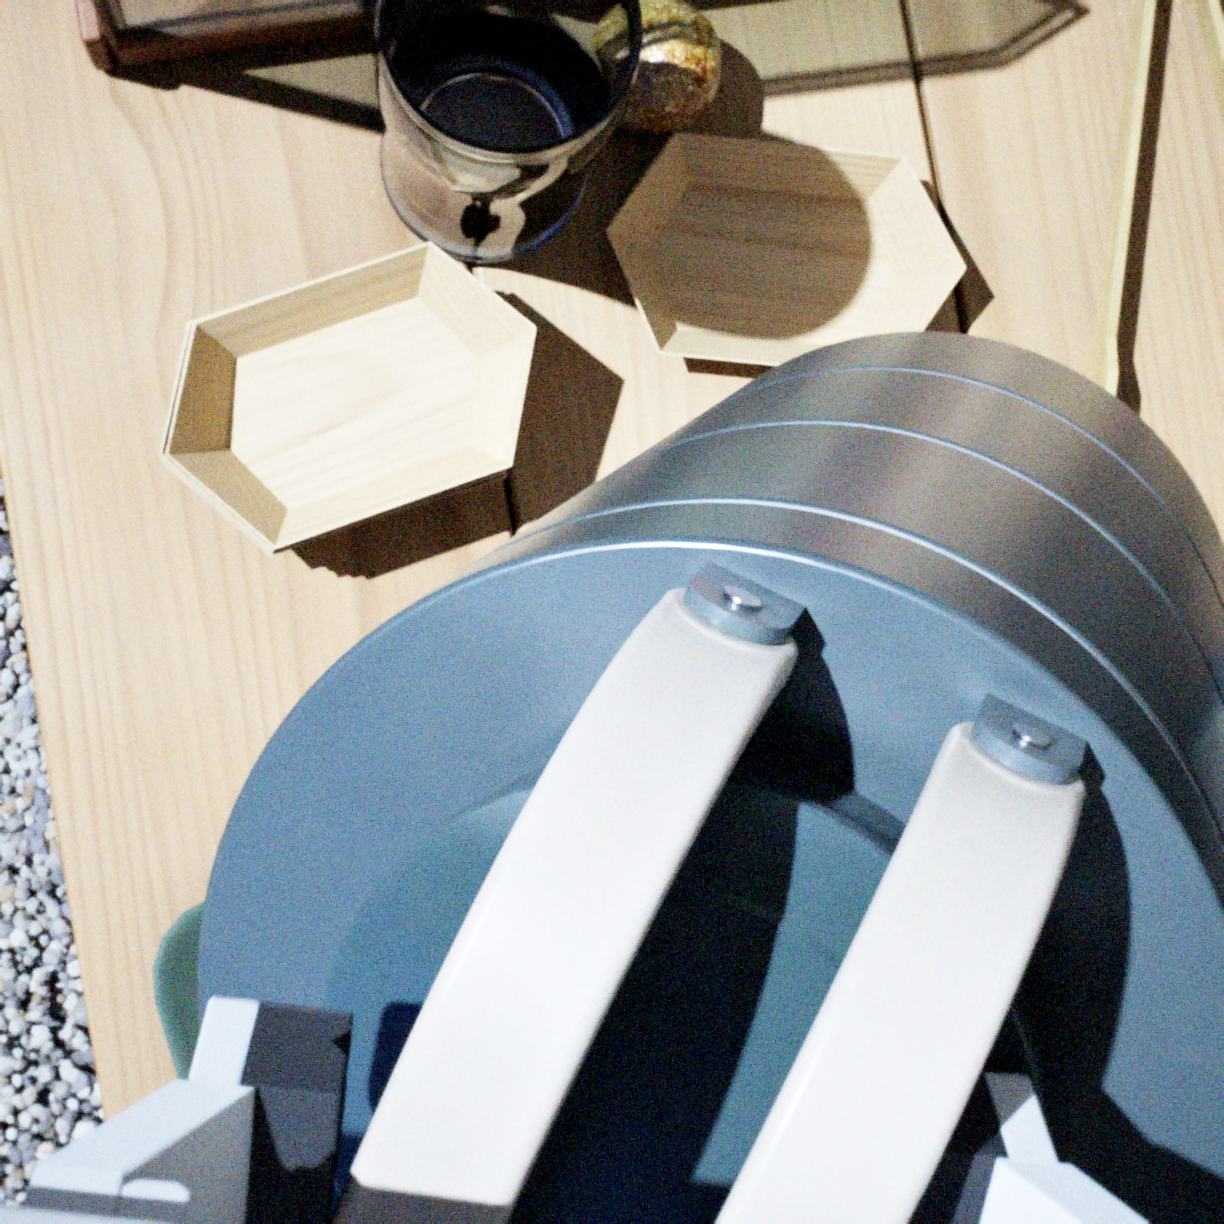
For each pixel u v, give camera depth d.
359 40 0.755
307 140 0.751
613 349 0.759
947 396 0.360
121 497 0.737
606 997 0.205
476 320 0.715
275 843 0.266
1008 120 0.779
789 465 0.288
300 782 0.263
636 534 0.247
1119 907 0.240
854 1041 0.202
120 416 0.738
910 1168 0.199
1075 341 0.777
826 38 0.774
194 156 0.746
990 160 0.778
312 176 0.750
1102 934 0.241
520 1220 0.251
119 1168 0.189
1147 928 0.240
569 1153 0.247
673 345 0.747
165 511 0.738
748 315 0.764
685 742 0.214
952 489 0.292
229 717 0.737
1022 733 0.228
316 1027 0.215
